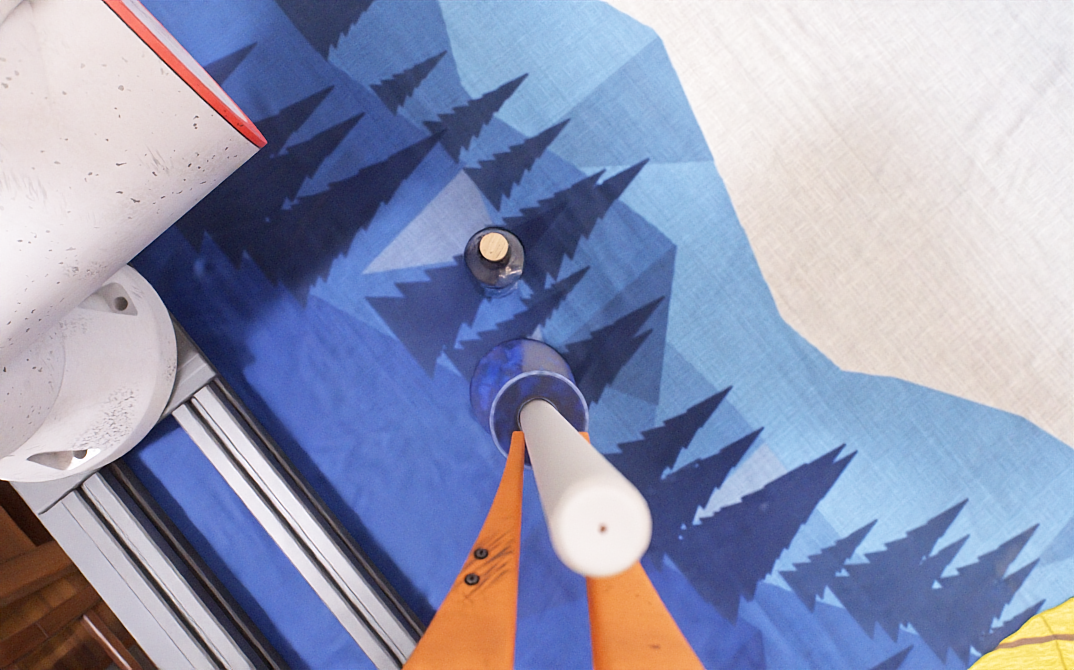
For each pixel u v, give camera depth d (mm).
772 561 409
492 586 121
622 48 424
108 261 223
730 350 415
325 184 410
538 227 415
